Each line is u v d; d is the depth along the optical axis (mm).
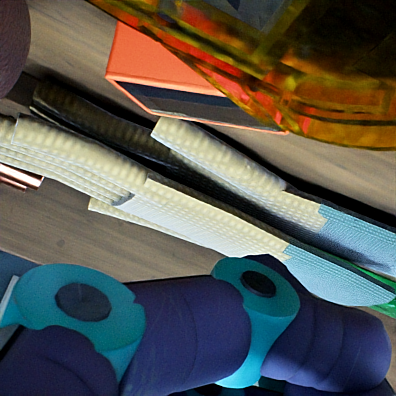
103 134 369
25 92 417
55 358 65
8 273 568
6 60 224
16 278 566
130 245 573
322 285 419
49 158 358
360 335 98
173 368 80
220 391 102
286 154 347
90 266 562
